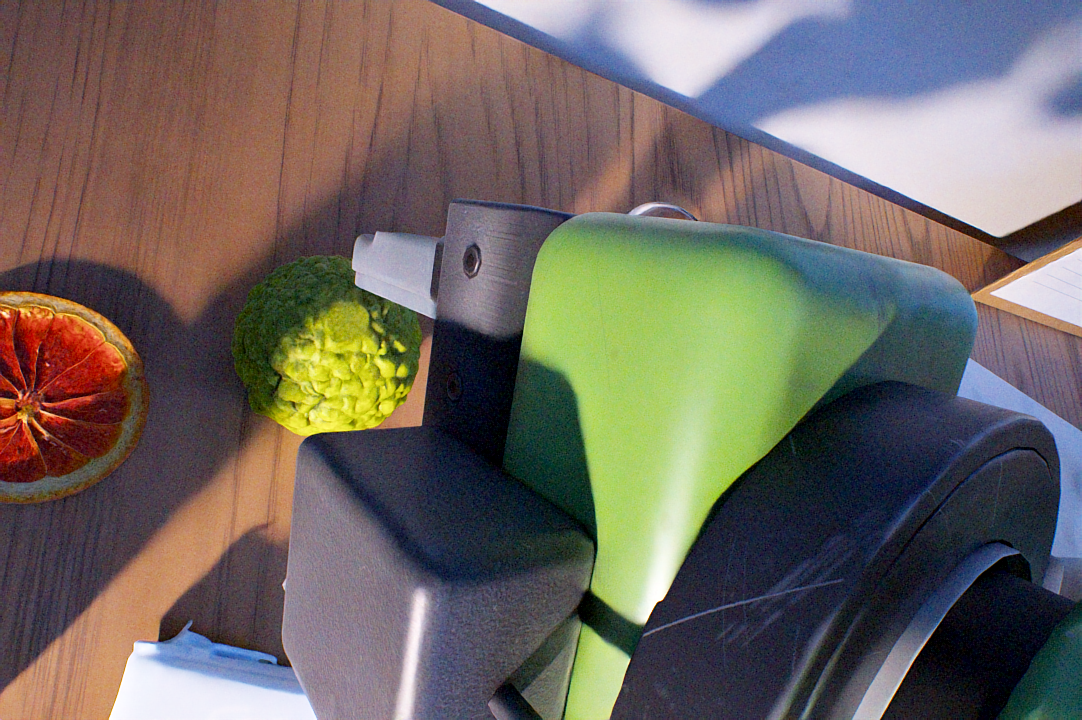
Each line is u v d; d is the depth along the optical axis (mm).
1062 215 512
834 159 438
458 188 274
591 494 66
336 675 68
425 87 277
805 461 54
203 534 197
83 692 175
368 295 183
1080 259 447
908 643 52
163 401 200
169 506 195
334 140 249
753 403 55
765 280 53
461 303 88
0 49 199
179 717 174
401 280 116
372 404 184
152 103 218
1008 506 61
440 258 103
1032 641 52
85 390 187
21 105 199
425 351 249
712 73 357
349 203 247
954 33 328
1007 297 487
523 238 77
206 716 177
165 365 203
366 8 270
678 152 352
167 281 208
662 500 59
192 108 225
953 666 52
